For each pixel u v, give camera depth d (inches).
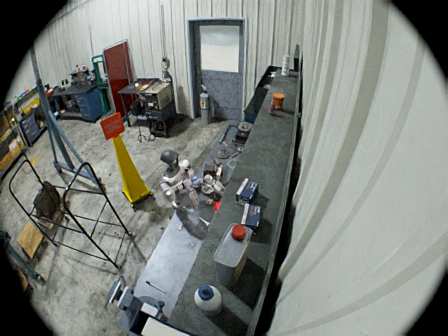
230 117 170.78
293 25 102.31
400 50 4.05
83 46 144.73
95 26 127.68
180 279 50.82
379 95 6.18
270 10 99.48
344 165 9.39
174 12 113.31
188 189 60.60
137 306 39.54
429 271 2.18
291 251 16.63
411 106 3.87
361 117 7.55
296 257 16.33
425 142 3.23
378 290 3.70
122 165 93.86
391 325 2.55
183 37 126.70
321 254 10.01
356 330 3.86
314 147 20.58
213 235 28.31
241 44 126.86
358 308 4.38
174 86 157.54
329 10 17.22
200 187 73.48
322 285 8.42
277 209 31.35
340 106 12.58
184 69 145.04
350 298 4.96
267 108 53.01
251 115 102.33
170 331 11.77
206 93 152.38
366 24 5.25
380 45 5.19
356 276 5.46
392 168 4.91
